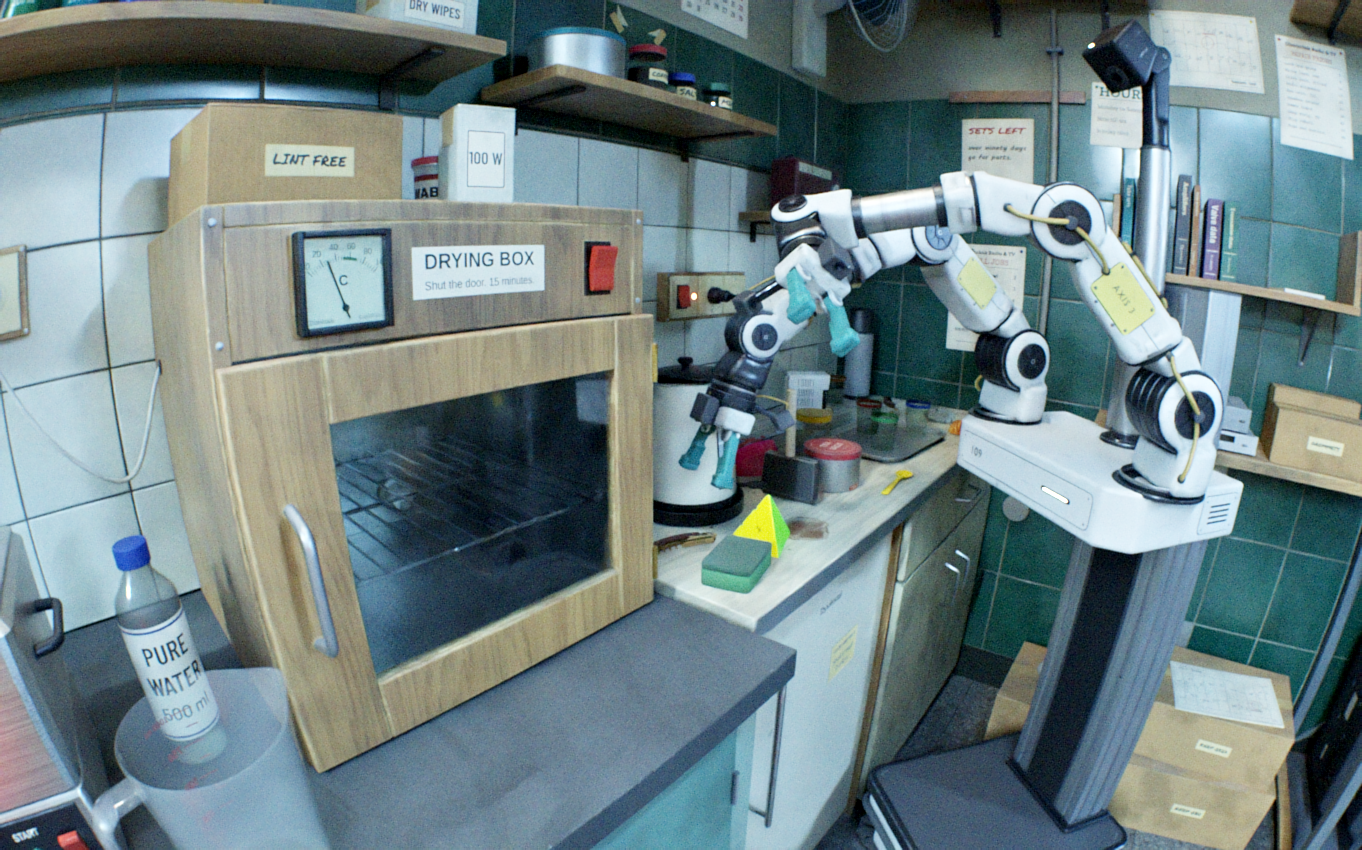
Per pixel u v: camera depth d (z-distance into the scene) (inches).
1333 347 44.15
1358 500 44.25
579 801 17.58
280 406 14.87
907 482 46.36
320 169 19.45
